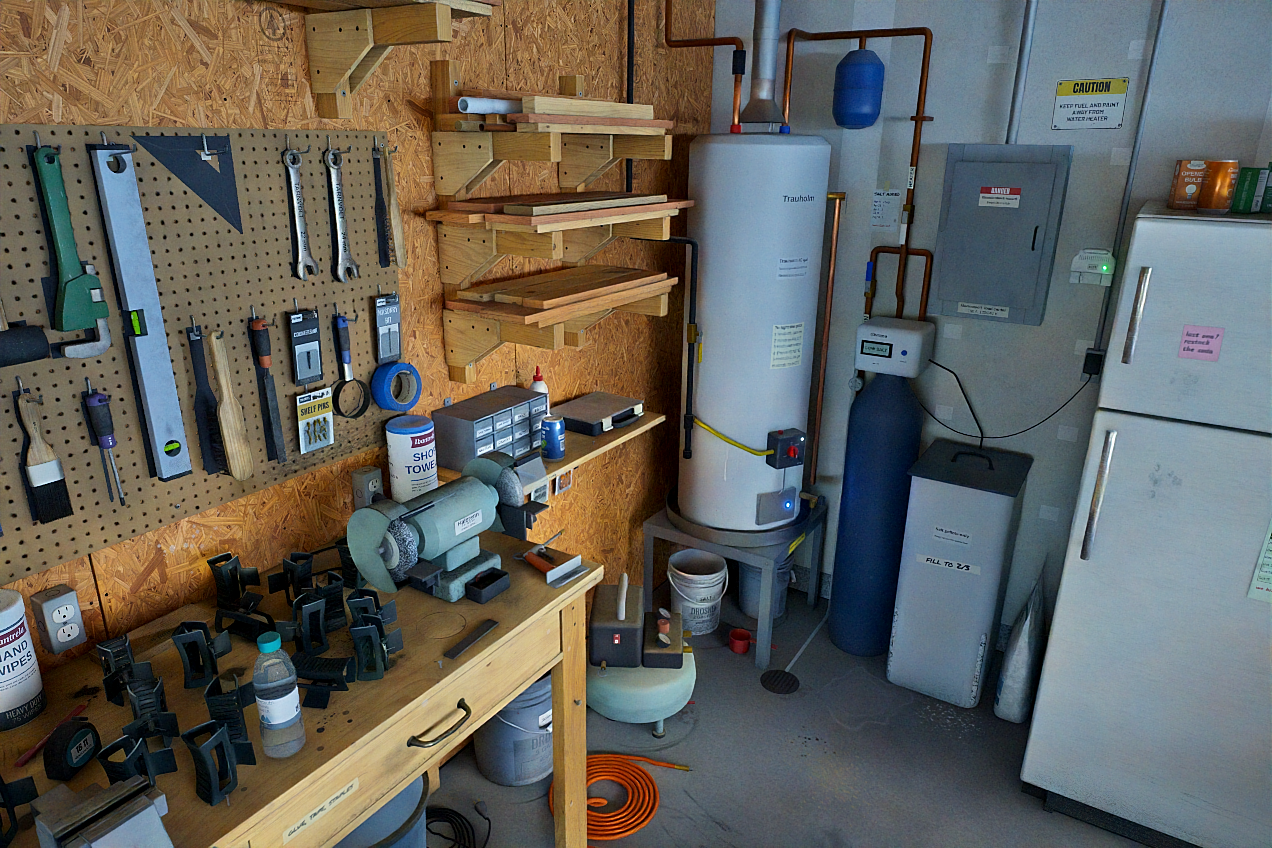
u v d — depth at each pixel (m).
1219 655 2.014
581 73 2.477
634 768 2.517
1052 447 2.852
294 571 1.667
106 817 1.005
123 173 1.403
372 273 1.925
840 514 3.040
